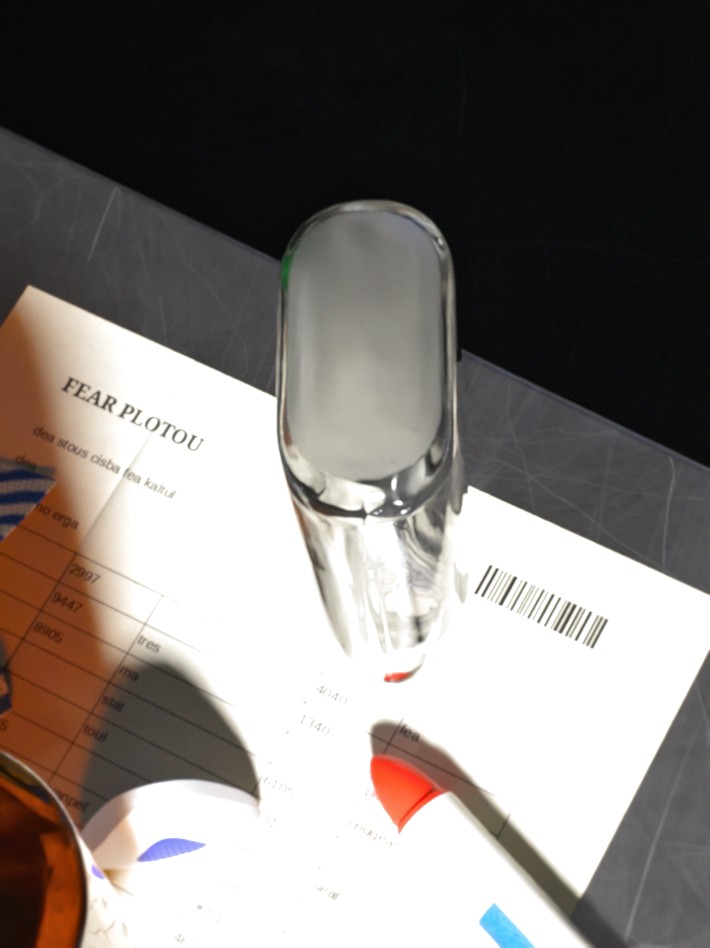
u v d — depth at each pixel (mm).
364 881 623
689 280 1649
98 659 652
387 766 620
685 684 638
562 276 1657
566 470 665
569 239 1668
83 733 644
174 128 1727
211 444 676
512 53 1732
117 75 1748
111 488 672
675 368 1623
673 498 660
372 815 630
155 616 656
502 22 1743
